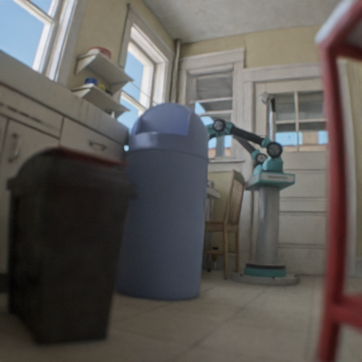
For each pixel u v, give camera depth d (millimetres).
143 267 1461
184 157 1571
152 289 1433
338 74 558
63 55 2120
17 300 867
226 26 3483
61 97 1338
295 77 3180
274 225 2365
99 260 791
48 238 702
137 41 3239
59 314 710
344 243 497
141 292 1438
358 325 392
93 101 2378
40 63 2096
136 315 1104
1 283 1134
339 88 552
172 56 3768
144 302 1345
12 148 1118
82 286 756
